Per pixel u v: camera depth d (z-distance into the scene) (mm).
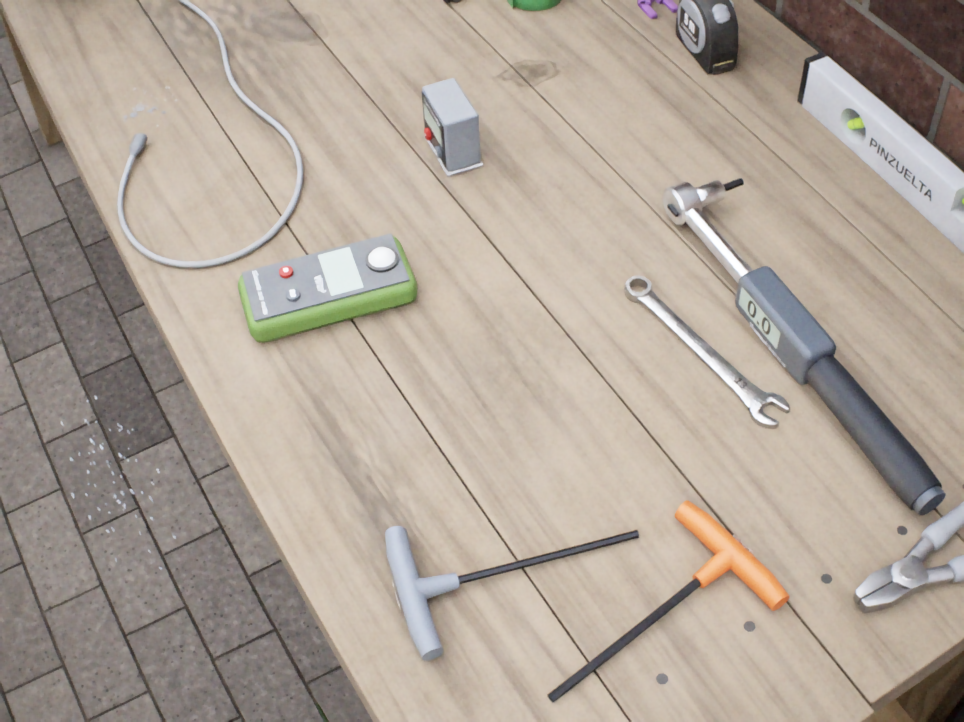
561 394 907
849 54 1182
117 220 1039
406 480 863
